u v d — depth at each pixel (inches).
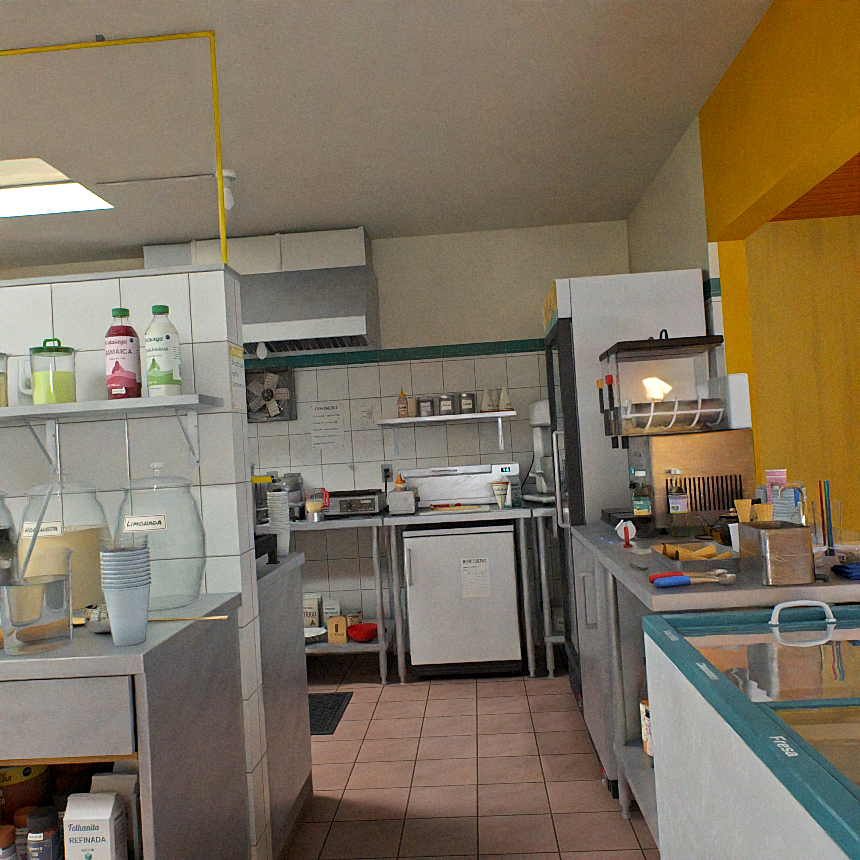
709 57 110.66
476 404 192.75
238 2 90.12
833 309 155.61
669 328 130.19
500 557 165.83
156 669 63.39
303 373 195.41
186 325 86.62
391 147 136.27
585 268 191.90
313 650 167.05
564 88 117.57
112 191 149.30
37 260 194.68
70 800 62.91
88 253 191.27
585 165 151.45
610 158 148.49
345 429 194.50
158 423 86.57
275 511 112.91
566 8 95.73
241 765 83.03
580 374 130.88
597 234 191.90
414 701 154.40
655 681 65.01
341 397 194.73
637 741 103.14
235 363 88.35
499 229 193.05
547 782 114.13
